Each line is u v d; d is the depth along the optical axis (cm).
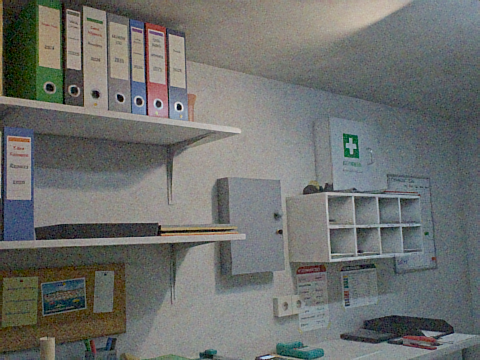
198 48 206.4
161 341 197.1
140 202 197.9
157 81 172.8
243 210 219.7
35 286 168.2
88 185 185.4
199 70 222.7
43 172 175.8
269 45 206.5
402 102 304.5
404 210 280.8
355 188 251.5
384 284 288.4
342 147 260.4
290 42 204.3
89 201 185.0
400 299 296.3
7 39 170.1
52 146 178.7
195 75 221.1
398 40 207.1
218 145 224.8
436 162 337.4
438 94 290.4
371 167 292.6
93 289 180.6
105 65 161.2
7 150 140.1
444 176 341.9
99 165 188.9
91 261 183.1
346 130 263.9
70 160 182.2
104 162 190.3
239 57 218.4
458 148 357.4
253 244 221.2
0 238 136.5
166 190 205.7
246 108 237.5
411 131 322.7
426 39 207.4
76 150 184.0
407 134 319.5
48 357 149.3
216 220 219.7
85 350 174.5
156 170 203.9
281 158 248.2
